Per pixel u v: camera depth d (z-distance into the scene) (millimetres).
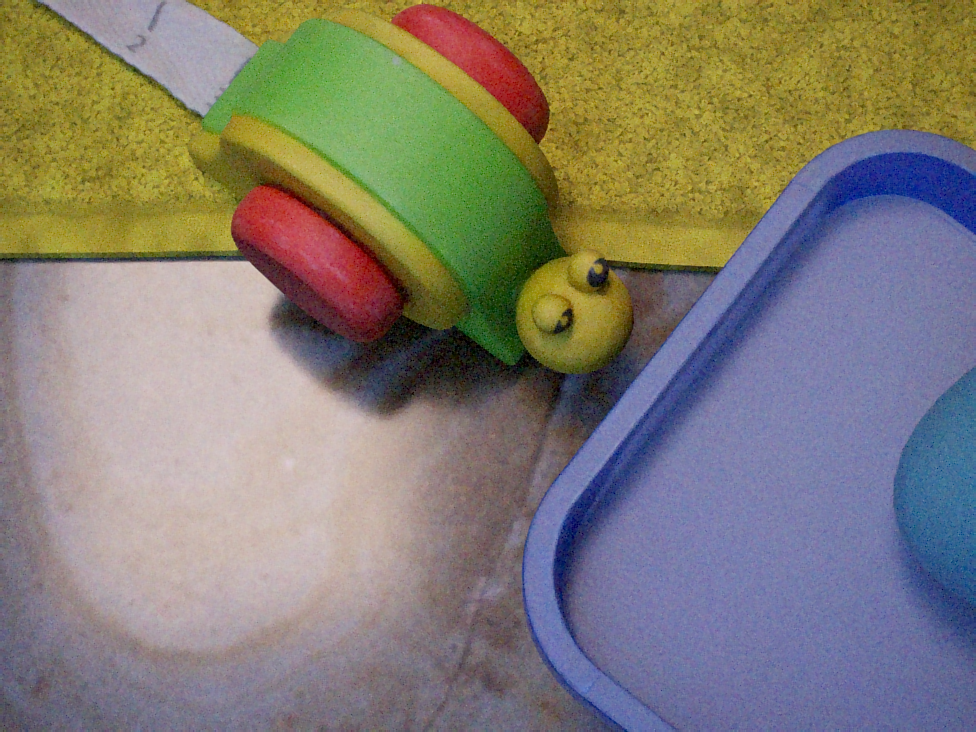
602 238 438
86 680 418
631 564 350
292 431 432
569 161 443
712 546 351
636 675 345
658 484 354
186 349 436
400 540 426
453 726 416
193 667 419
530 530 335
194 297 439
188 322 438
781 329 361
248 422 432
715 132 445
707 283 440
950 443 318
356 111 376
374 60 379
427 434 432
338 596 423
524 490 429
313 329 437
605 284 399
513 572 424
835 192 358
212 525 427
